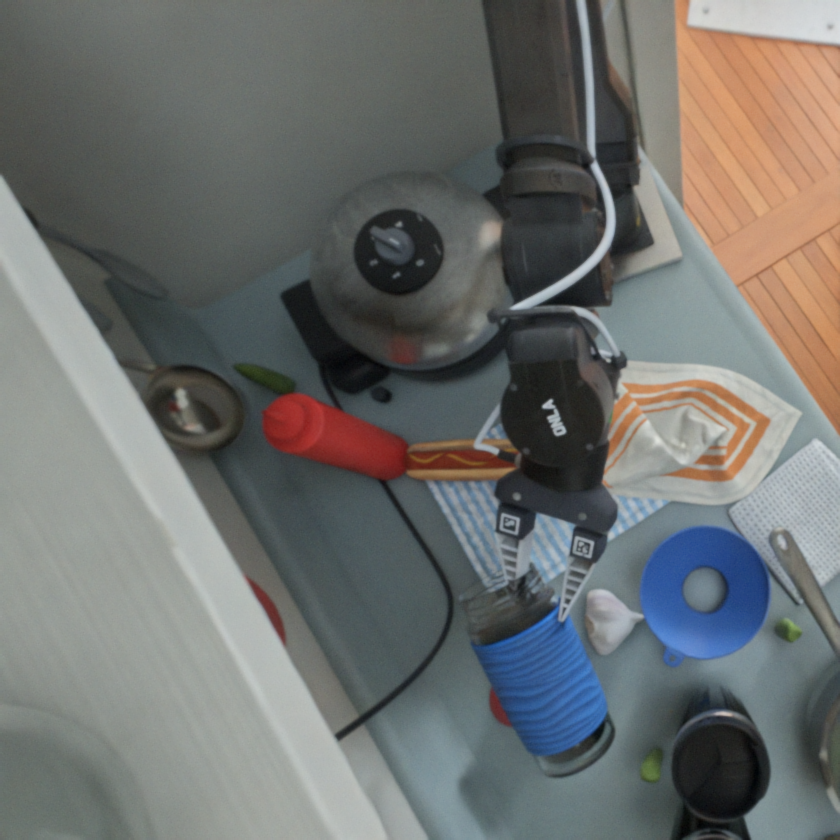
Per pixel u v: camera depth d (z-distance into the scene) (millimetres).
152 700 162
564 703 450
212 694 163
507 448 642
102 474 169
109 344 550
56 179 521
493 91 674
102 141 515
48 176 516
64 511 168
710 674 643
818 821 626
